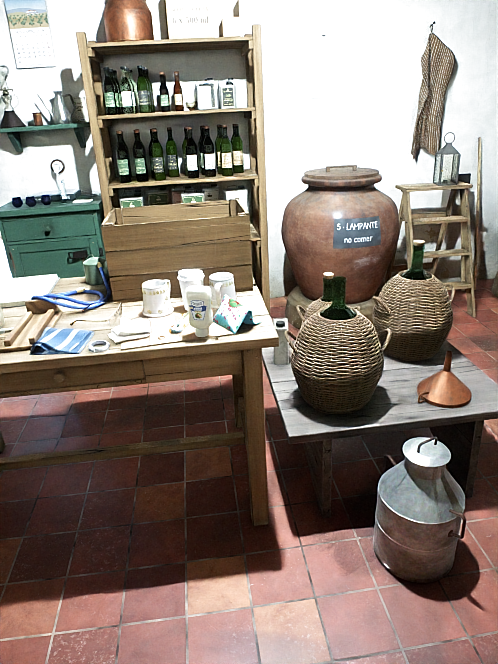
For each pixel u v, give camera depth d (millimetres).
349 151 3490
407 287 1918
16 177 3280
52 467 2113
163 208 1930
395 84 3342
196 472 2046
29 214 2951
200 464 2092
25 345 1403
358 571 1570
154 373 1480
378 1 3119
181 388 2675
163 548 1692
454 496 1448
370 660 1309
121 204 3093
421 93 3319
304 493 1905
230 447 2188
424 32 3227
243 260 1723
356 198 2913
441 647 1329
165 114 2859
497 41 3304
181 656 1344
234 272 1736
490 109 3489
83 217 3024
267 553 1654
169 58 3108
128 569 1618
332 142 3450
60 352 1375
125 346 1390
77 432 2343
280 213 3611
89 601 1513
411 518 1427
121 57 3070
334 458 2086
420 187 3230
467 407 1695
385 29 3192
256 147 3030
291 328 3327
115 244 1636
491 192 3749
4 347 1400
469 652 1311
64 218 3011
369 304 3198
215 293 1566
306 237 2968
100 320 1586
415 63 3301
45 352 1379
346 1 3098
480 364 2757
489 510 1774
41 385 1449
